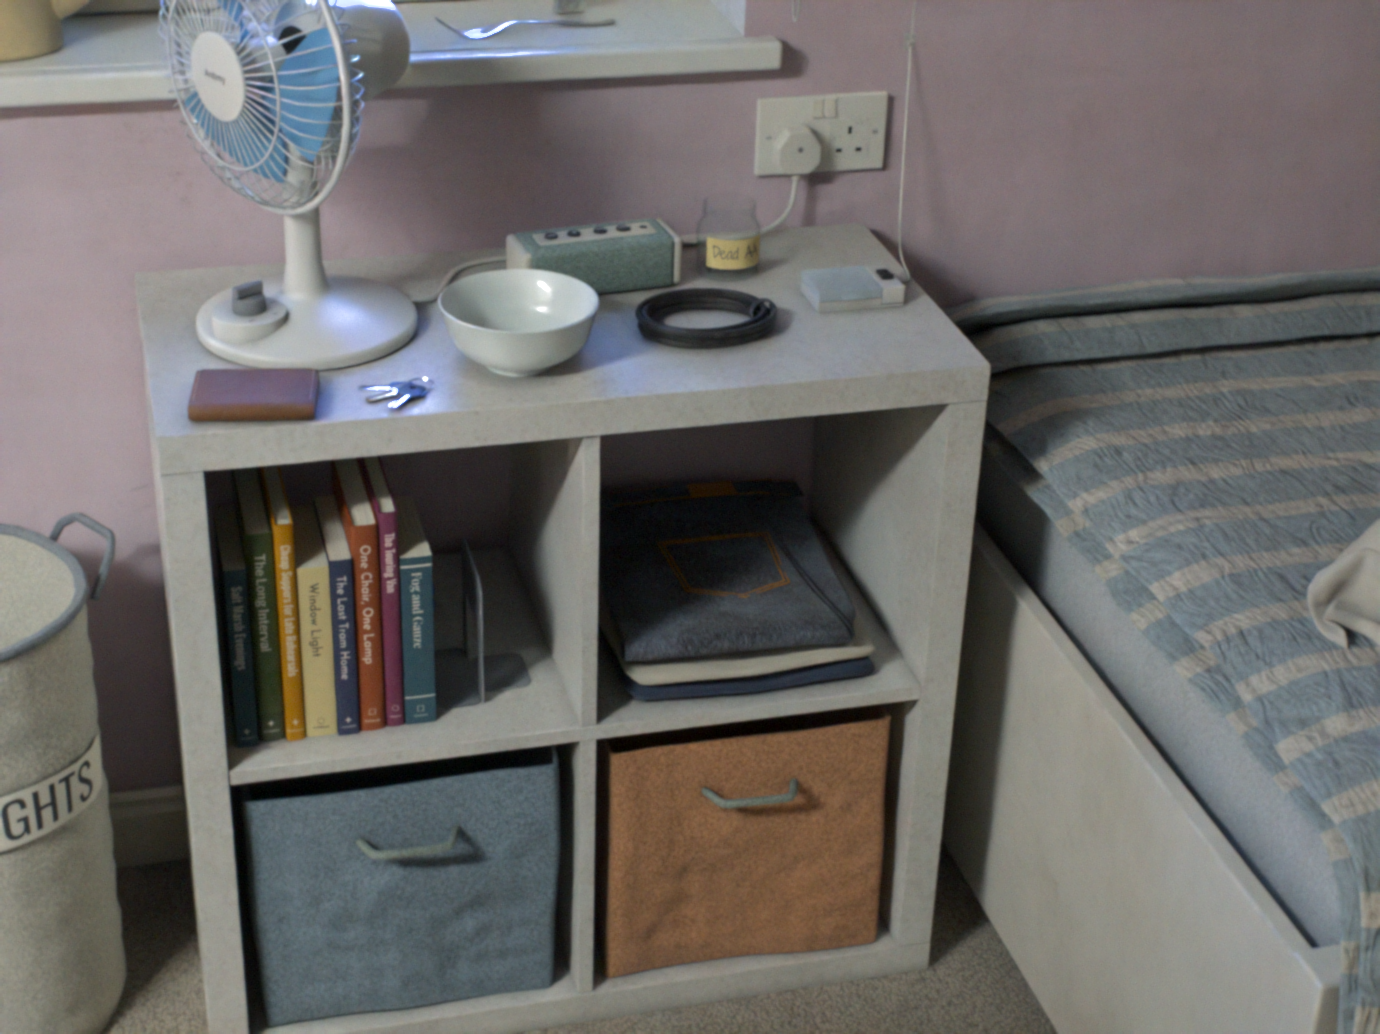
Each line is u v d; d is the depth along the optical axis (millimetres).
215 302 2164
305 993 2309
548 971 2376
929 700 2314
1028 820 2380
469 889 2294
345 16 2022
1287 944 1862
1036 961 2398
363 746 2179
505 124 2318
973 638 2483
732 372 2105
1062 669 2252
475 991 2366
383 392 2033
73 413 2345
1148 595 2091
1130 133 2514
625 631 2246
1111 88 2481
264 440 1978
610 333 2175
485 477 2508
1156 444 2279
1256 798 1967
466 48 2270
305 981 2301
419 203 2334
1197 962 2022
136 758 2563
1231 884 1942
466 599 2291
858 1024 2410
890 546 2358
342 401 2024
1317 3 2498
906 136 2444
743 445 2576
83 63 2185
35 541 2265
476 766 2630
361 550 2105
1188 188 2568
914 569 2293
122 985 2395
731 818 2346
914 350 2162
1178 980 2064
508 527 2546
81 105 2196
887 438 2334
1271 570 2054
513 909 2325
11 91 2143
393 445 2013
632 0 2442
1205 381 2410
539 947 2357
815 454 2582
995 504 2489
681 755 2290
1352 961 1762
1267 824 1953
